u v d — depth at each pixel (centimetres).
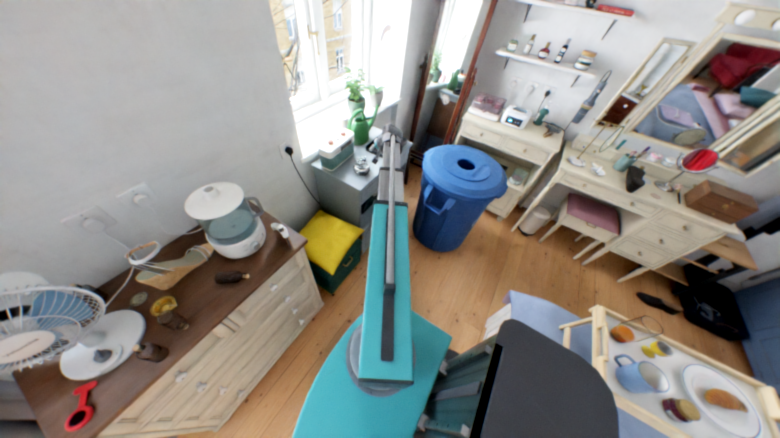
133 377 63.0
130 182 73.5
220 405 103.0
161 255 86.1
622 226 176.6
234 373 101.9
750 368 160.0
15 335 44.7
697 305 186.9
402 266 50.1
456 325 161.3
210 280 81.8
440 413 42.5
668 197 150.4
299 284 114.3
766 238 162.5
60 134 57.8
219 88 82.1
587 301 181.7
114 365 63.1
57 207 63.0
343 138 133.2
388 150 80.7
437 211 153.1
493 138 180.9
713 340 170.4
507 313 137.7
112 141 66.0
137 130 69.3
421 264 190.0
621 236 171.7
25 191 57.4
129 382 62.3
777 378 144.1
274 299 99.8
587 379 32.8
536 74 175.4
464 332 158.8
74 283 73.5
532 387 31.6
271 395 128.5
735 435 68.4
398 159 77.8
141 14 59.8
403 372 37.7
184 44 69.2
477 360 38.6
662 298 189.3
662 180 162.7
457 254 199.4
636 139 167.5
